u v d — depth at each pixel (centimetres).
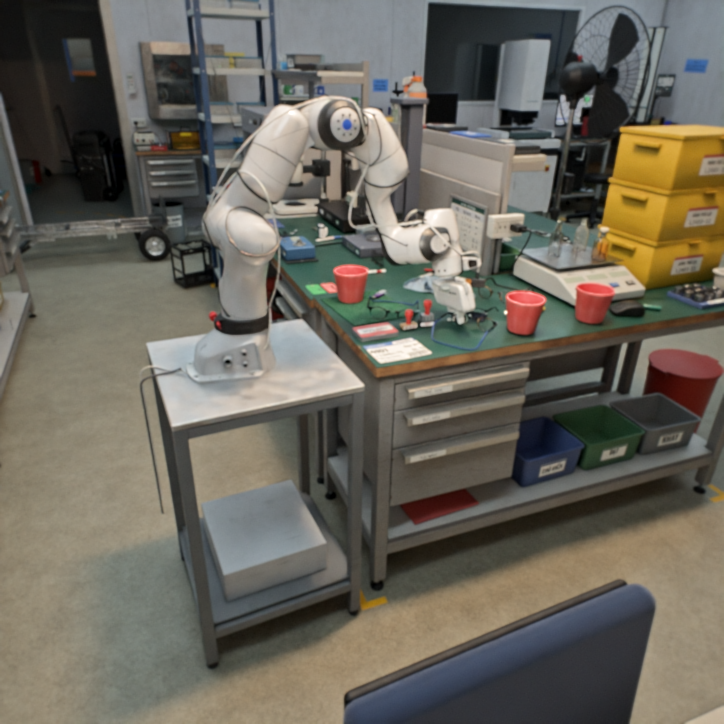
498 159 201.4
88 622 171.6
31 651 163.2
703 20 645.3
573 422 222.0
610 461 209.3
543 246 247.5
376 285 205.6
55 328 360.3
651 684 157.3
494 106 657.9
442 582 186.5
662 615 177.1
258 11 338.5
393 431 158.1
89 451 246.7
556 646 63.5
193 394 135.0
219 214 132.3
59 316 377.5
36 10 775.1
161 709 148.9
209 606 148.7
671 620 175.6
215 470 236.2
